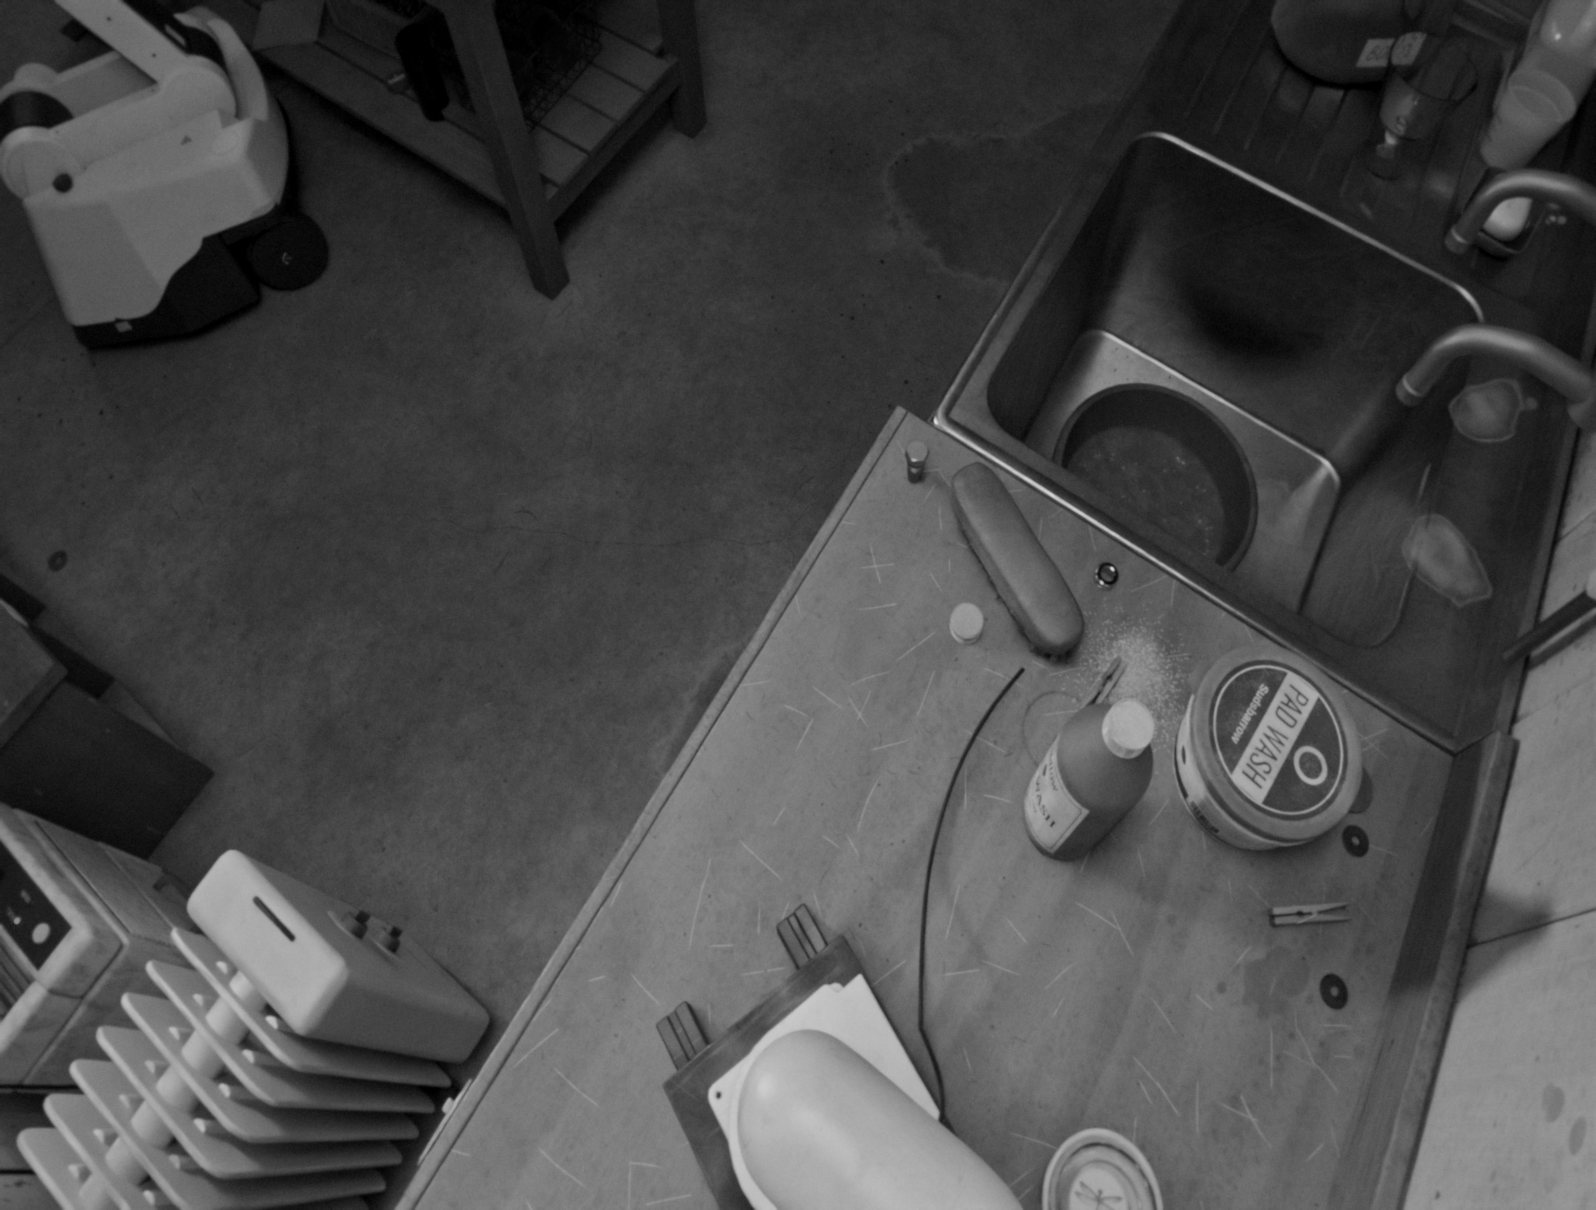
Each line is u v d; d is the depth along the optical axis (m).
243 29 2.334
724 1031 0.756
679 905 0.797
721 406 2.119
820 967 0.741
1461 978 0.703
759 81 2.569
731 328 2.210
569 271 2.287
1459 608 0.912
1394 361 1.198
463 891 1.685
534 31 2.190
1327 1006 0.758
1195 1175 0.709
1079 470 1.352
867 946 0.782
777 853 0.814
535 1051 0.749
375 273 2.294
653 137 2.480
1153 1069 0.741
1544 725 0.753
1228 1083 0.736
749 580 1.940
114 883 1.380
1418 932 0.757
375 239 2.341
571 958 0.779
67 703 1.419
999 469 0.973
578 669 1.862
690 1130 0.694
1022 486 0.965
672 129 2.492
